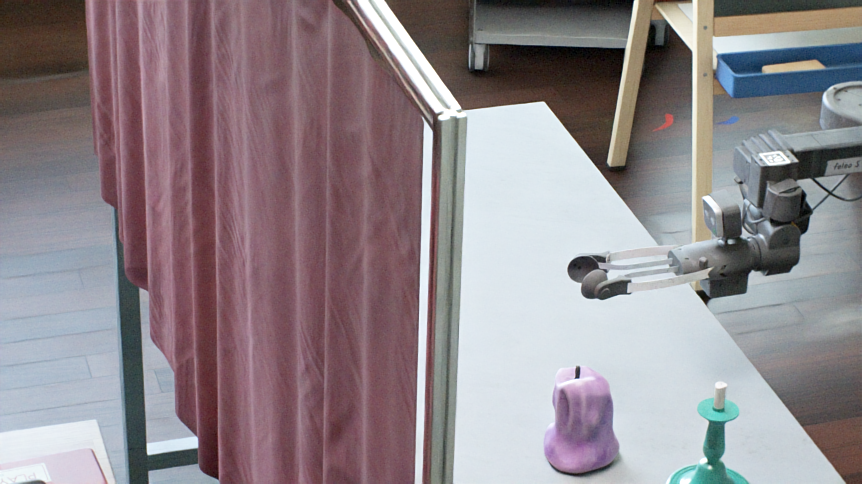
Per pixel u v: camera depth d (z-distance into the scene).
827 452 4.004
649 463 2.657
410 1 5.745
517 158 3.344
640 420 2.737
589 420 2.606
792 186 2.740
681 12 4.608
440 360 1.663
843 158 2.826
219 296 2.364
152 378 4.161
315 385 2.006
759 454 2.679
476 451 2.671
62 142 4.999
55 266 4.514
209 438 2.582
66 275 4.484
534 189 3.259
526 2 5.470
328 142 1.801
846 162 2.830
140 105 2.832
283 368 2.150
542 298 2.988
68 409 4.062
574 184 3.276
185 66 2.437
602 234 3.146
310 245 1.944
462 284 3.014
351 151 1.756
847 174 2.904
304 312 1.994
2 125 5.067
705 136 4.381
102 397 4.100
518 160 3.338
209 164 2.392
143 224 2.925
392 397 1.736
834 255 4.639
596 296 2.687
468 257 3.079
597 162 4.979
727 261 2.739
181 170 2.522
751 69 4.362
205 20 2.307
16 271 4.492
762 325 4.385
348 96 1.740
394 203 1.657
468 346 2.877
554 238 3.132
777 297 4.482
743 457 2.672
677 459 2.666
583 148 5.038
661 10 4.616
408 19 5.643
